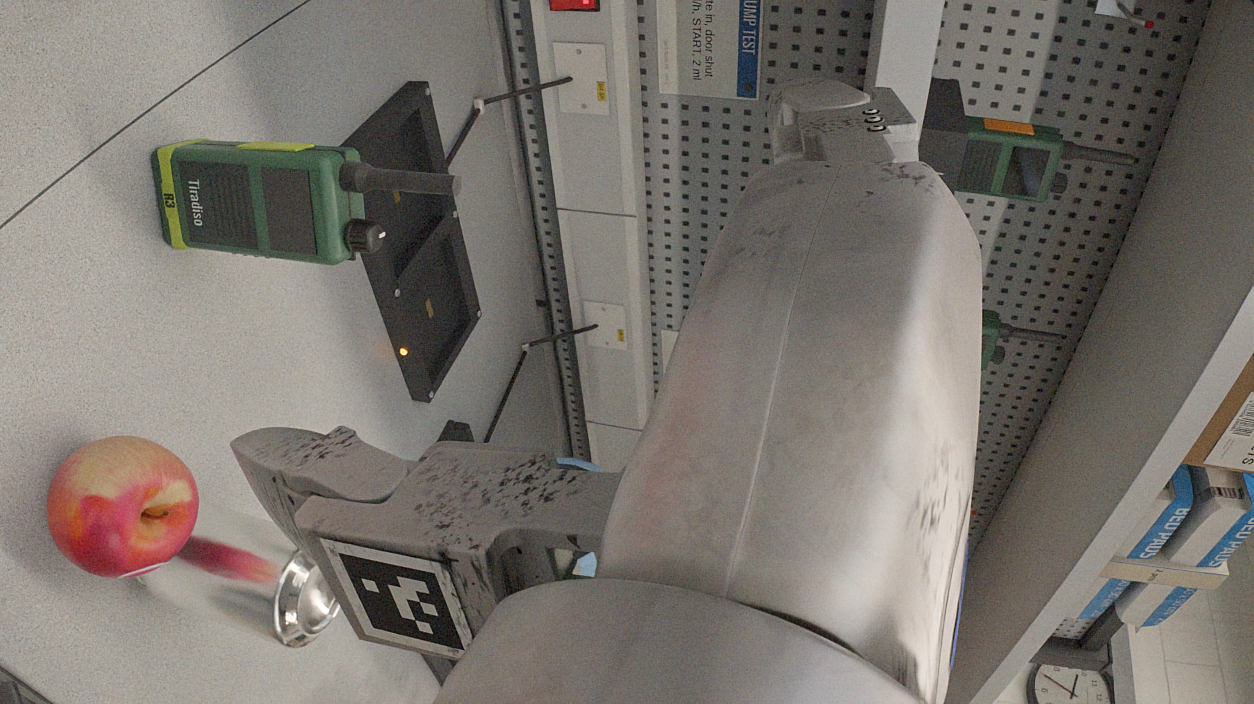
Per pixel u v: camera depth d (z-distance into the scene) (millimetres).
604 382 1106
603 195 880
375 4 574
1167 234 671
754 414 81
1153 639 2315
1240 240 530
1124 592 867
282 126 496
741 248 100
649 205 934
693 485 79
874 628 67
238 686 520
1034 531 950
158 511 358
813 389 80
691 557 73
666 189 912
